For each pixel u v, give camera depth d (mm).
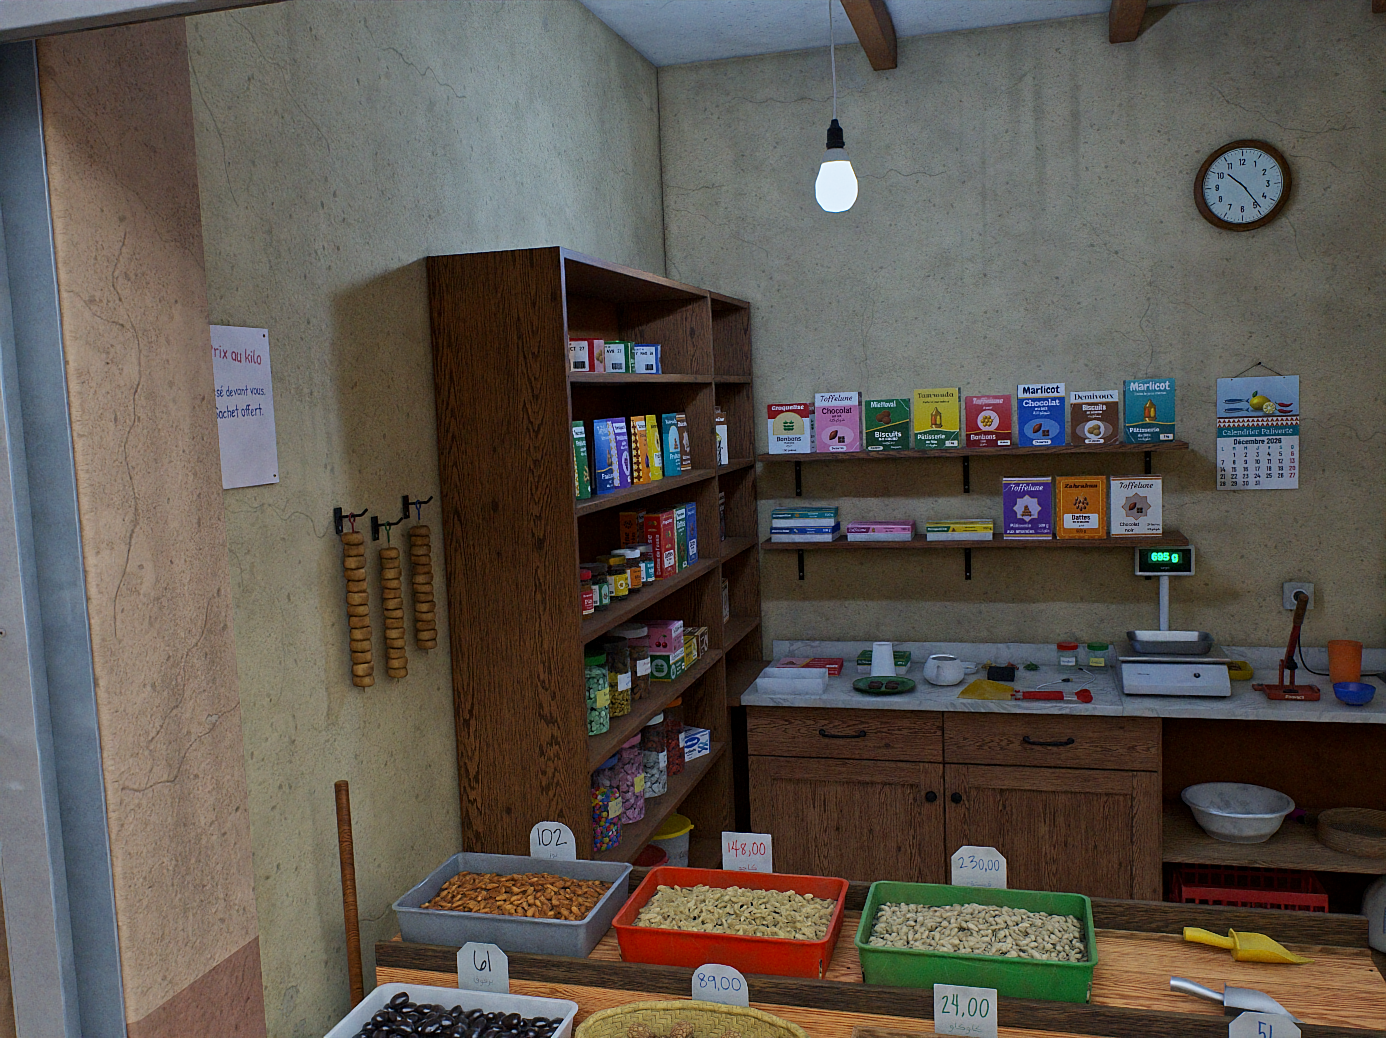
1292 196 3823
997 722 3717
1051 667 4119
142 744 1562
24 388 1469
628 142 4008
